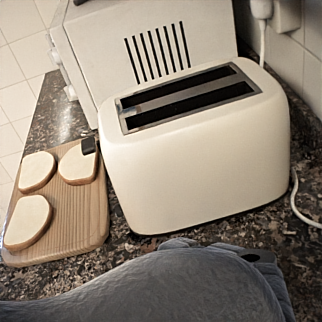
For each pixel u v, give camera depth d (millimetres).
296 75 570
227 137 399
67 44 650
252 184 453
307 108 549
